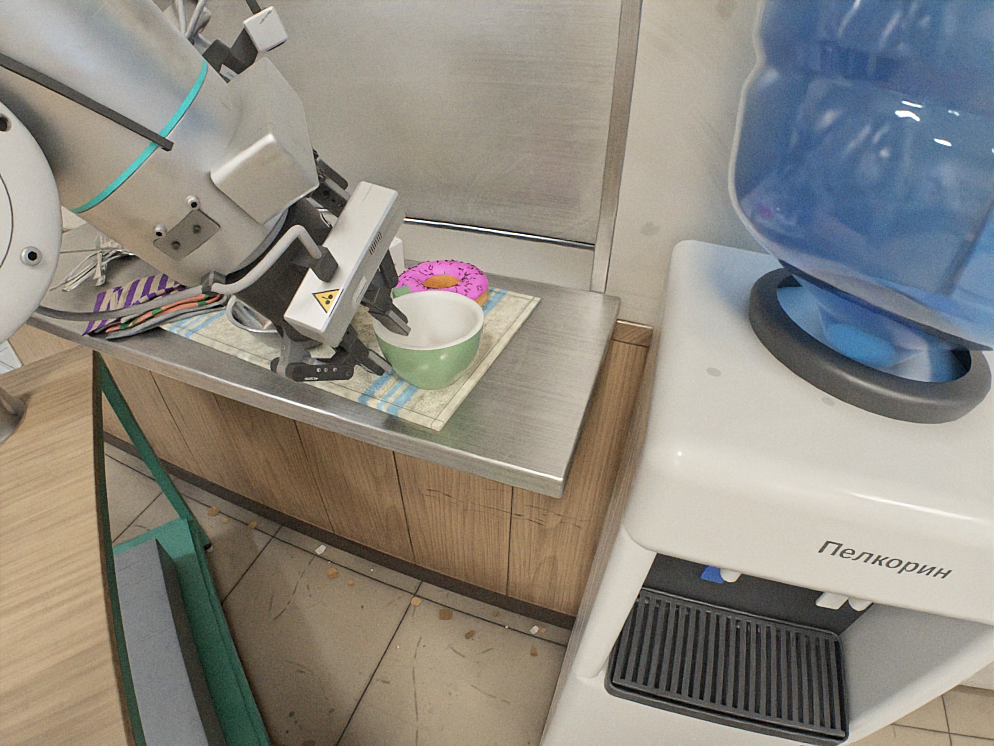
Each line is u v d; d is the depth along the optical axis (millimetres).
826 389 282
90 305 563
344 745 881
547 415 413
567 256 671
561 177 655
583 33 537
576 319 537
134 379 1160
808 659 440
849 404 275
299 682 979
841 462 237
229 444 1152
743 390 285
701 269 420
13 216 131
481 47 585
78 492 552
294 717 917
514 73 592
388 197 258
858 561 241
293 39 652
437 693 980
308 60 666
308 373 326
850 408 272
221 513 1336
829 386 279
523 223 714
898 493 221
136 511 1317
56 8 125
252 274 206
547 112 609
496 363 471
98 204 178
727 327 342
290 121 221
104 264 633
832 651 424
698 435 255
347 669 1012
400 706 954
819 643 433
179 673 753
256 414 1018
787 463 239
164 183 185
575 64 562
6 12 113
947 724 841
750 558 268
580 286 600
